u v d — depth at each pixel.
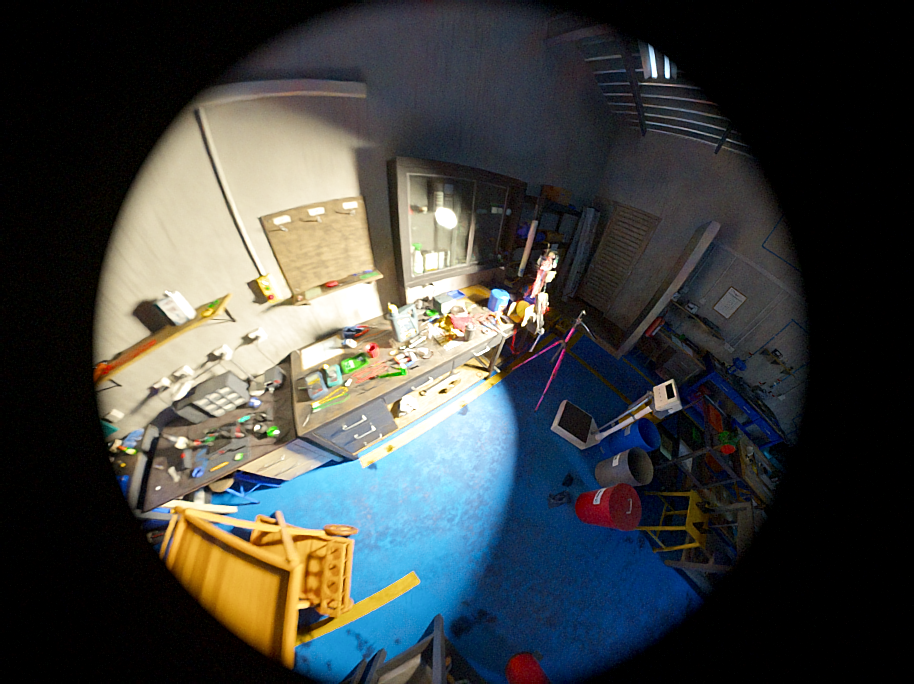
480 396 1.925
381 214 0.972
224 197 0.392
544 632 0.458
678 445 0.983
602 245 2.605
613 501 0.810
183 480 0.391
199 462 0.496
